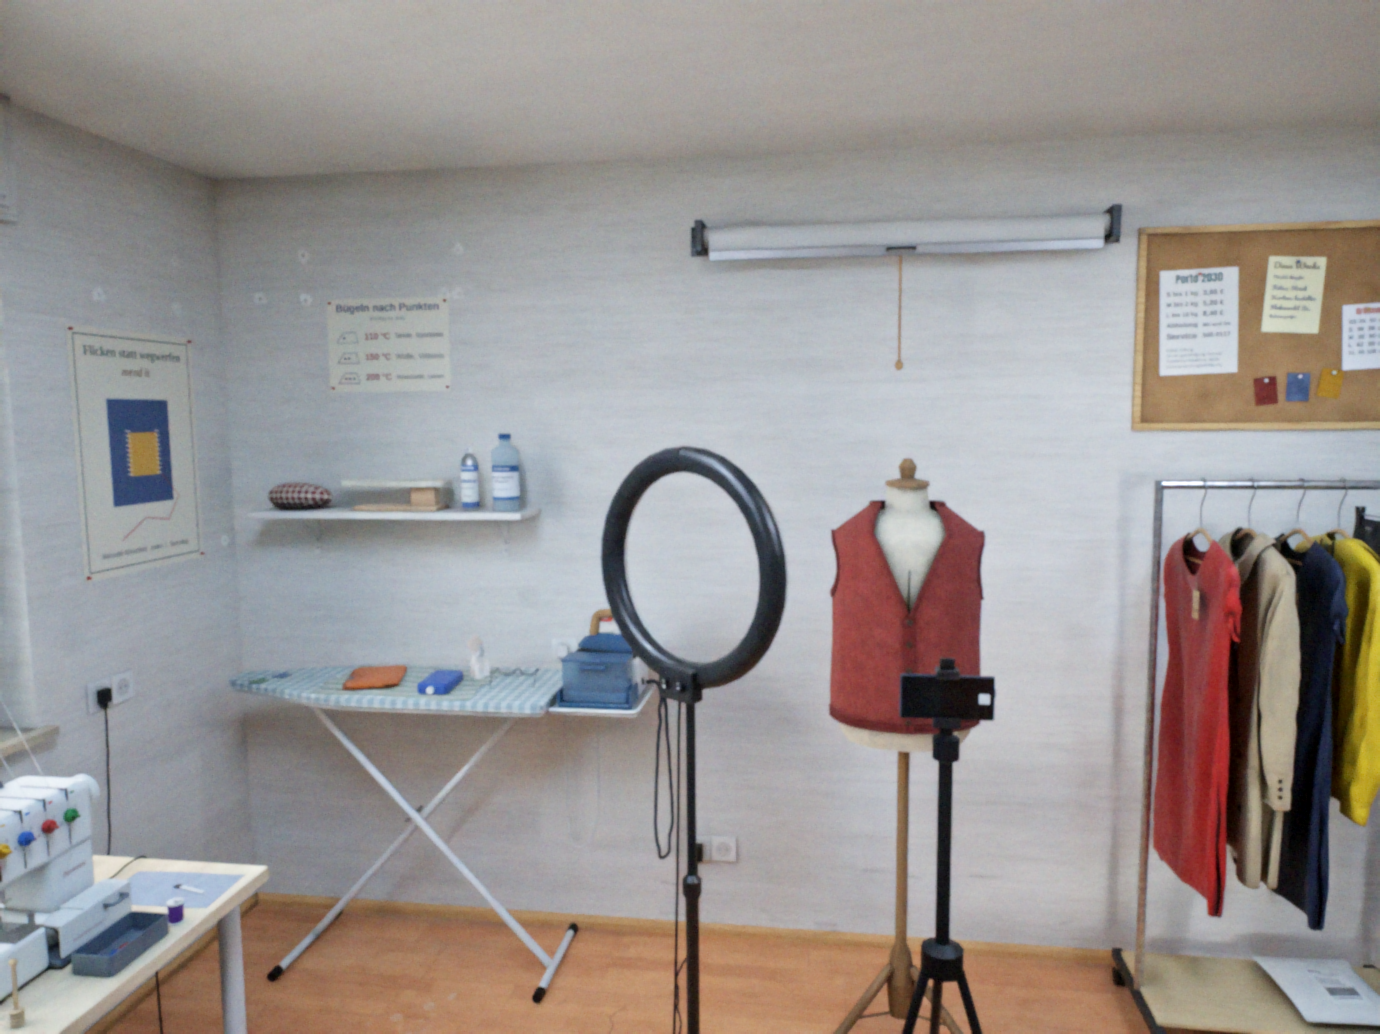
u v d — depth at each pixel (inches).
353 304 123.04
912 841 119.89
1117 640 113.84
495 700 108.72
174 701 117.23
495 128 103.24
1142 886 104.26
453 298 121.12
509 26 76.34
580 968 117.48
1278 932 114.66
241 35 77.69
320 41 79.06
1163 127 104.84
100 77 86.94
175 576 117.26
